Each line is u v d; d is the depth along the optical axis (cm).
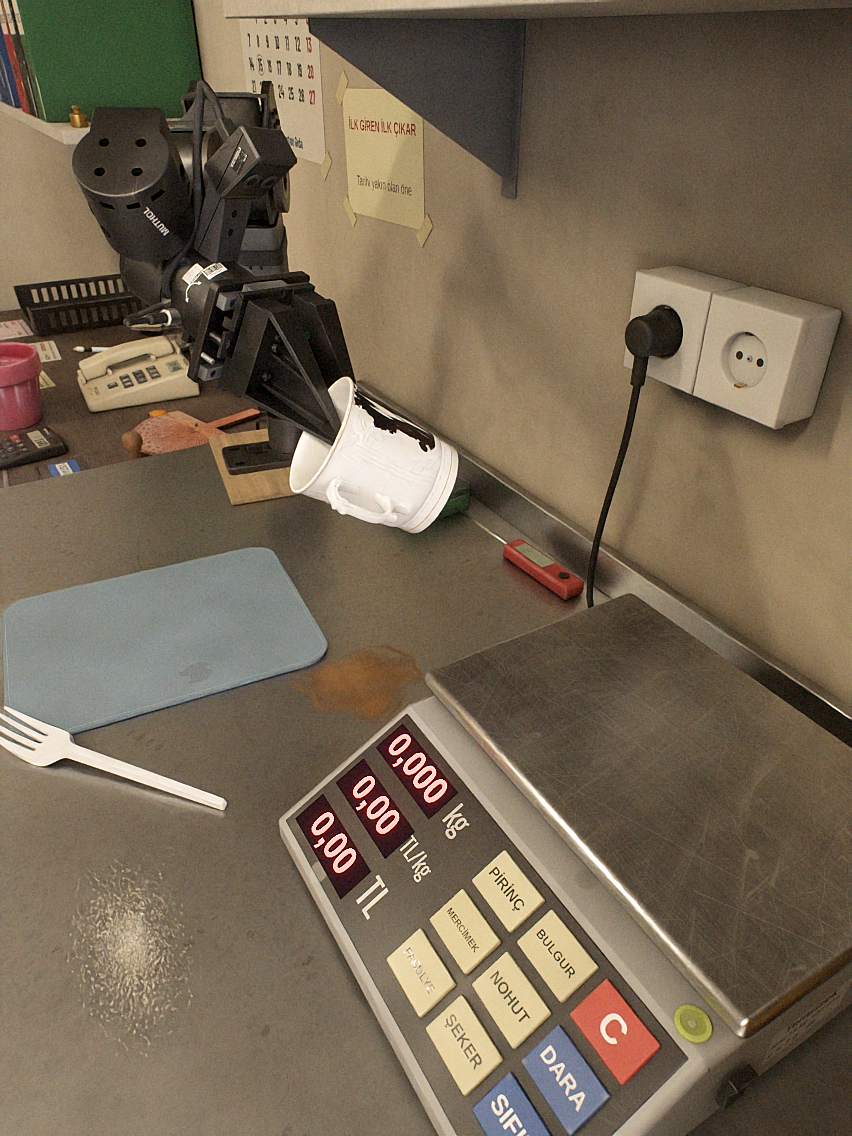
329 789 57.6
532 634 62.7
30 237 246.5
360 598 86.1
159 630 80.8
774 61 55.7
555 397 86.6
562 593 85.3
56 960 52.5
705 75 60.5
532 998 43.3
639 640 62.1
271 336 54.0
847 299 55.9
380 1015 46.8
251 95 74.8
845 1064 47.2
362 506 53.4
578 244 77.0
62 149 240.1
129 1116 45.0
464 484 101.2
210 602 84.7
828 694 66.1
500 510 100.1
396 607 84.7
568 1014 42.4
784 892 43.8
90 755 65.4
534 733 53.8
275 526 98.9
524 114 78.5
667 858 45.6
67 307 193.5
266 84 77.3
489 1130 40.5
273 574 89.2
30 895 56.5
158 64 145.2
